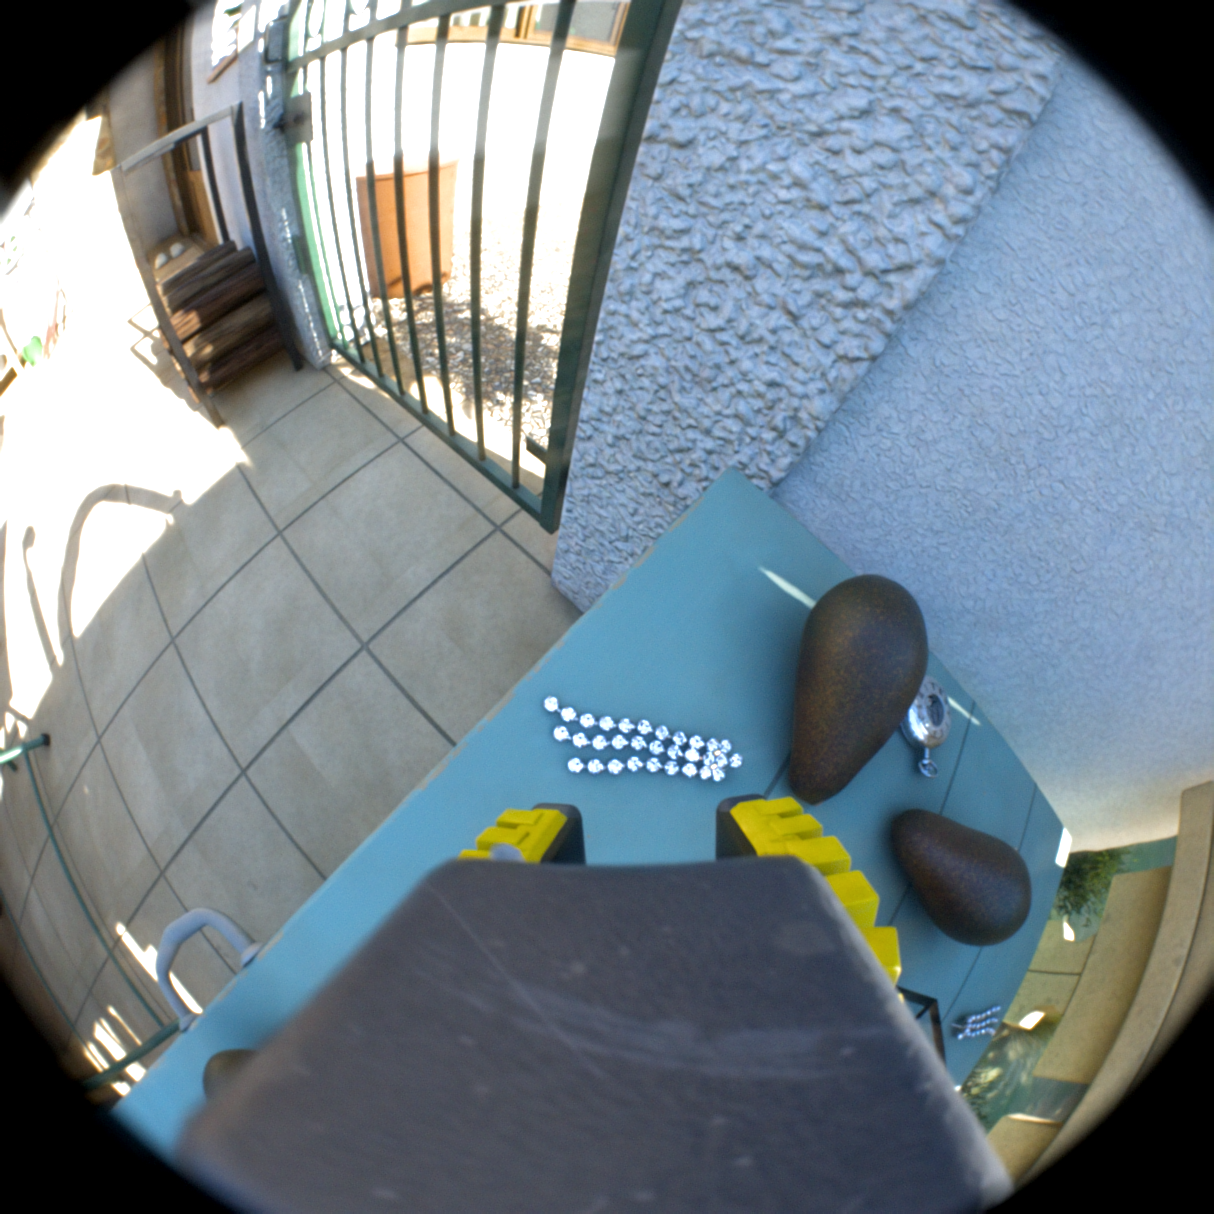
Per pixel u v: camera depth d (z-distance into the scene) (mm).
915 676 159
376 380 804
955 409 194
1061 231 72
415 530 784
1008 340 141
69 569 527
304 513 752
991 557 232
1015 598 232
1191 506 81
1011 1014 146
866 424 247
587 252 310
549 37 708
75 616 501
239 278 575
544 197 1581
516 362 496
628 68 148
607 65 975
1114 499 133
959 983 149
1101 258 62
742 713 204
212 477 731
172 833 441
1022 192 74
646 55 134
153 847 411
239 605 647
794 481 323
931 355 183
